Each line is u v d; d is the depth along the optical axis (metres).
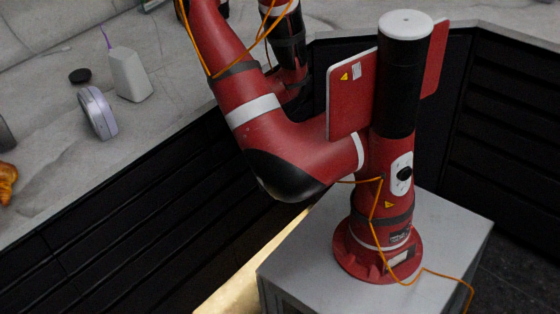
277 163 0.897
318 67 1.650
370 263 1.114
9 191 1.116
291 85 1.258
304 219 1.255
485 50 1.576
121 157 1.195
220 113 1.412
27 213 1.090
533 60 1.483
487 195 1.917
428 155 1.955
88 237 1.256
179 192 1.489
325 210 1.270
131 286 1.526
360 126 0.888
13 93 1.424
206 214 1.589
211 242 1.686
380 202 0.999
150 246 1.485
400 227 1.034
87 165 1.184
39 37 1.545
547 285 1.881
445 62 1.645
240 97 0.906
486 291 1.883
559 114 1.521
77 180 1.151
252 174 1.679
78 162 1.194
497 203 1.904
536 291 1.867
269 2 1.033
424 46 0.755
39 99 1.392
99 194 1.217
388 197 0.980
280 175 0.899
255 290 1.966
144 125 1.274
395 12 0.776
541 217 1.792
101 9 1.655
